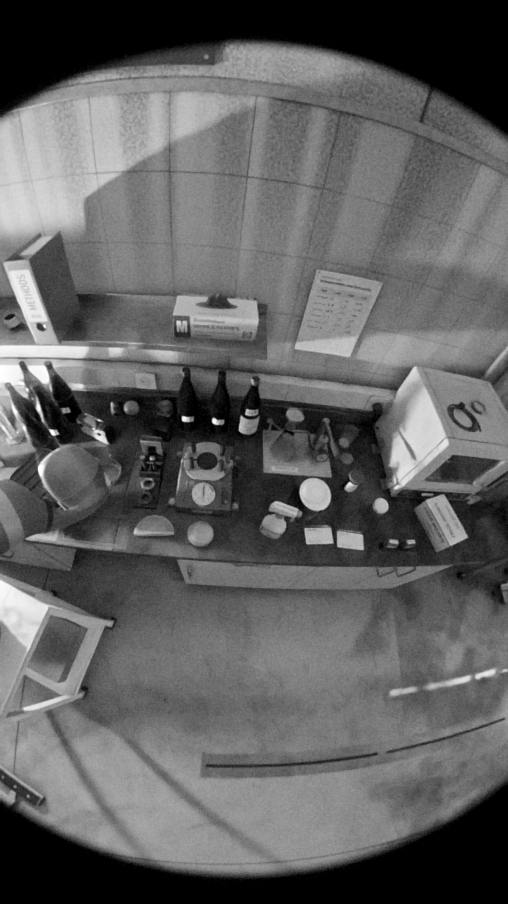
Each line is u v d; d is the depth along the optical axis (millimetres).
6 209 646
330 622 1737
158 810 1085
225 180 643
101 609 1640
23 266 591
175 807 1106
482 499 2170
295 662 1596
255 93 462
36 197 635
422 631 1732
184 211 711
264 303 951
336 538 1097
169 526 1027
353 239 756
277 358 1144
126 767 1196
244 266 847
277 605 1768
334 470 1262
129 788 1133
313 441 1290
